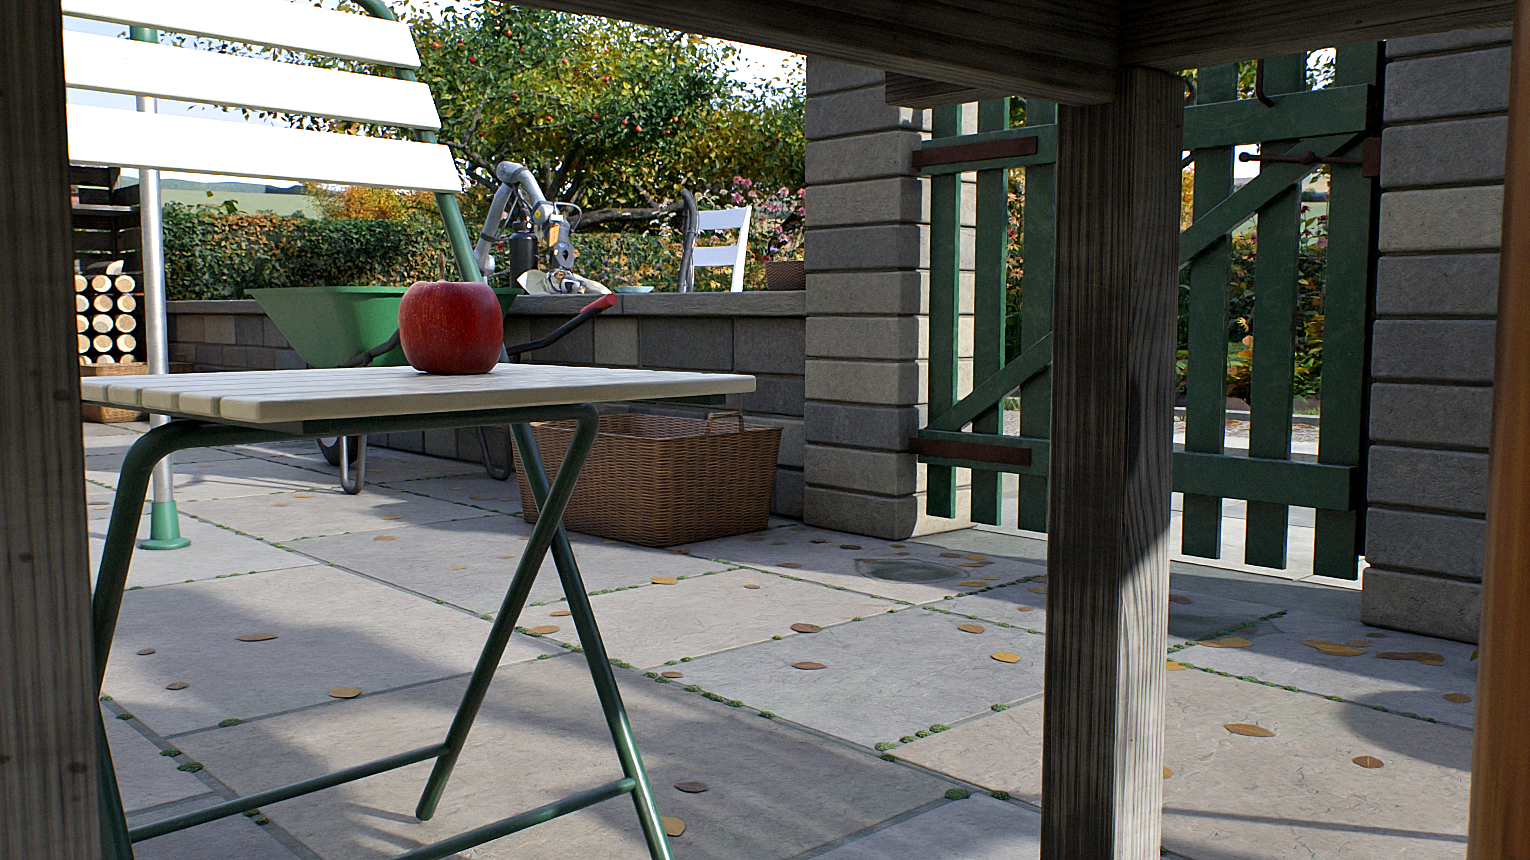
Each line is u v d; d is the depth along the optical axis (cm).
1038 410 258.6
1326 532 216.7
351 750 147.7
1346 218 210.9
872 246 280.8
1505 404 33.2
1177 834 124.0
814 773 140.5
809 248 295.4
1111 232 74.4
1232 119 221.1
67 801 37.4
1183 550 236.7
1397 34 65.0
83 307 614.7
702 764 143.2
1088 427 76.4
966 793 134.0
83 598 37.3
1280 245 219.4
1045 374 256.8
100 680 87.2
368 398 69.7
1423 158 195.5
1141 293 74.4
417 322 91.0
